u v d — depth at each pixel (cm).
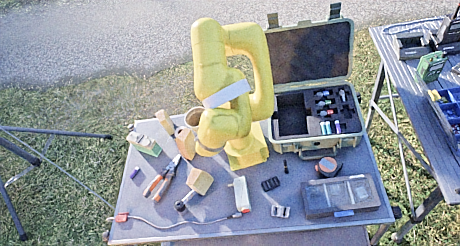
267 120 111.1
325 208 83.5
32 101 243.4
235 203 94.6
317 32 94.2
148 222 96.2
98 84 238.1
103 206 170.3
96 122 213.7
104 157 193.2
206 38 66.4
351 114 95.6
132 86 228.8
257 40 74.0
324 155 95.5
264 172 99.0
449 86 90.2
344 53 98.3
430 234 130.3
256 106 80.6
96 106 223.8
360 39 209.4
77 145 204.3
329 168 91.1
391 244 130.3
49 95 243.5
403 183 145.4
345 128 94.1
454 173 75.0
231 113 67.5
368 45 204.0
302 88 105.5
